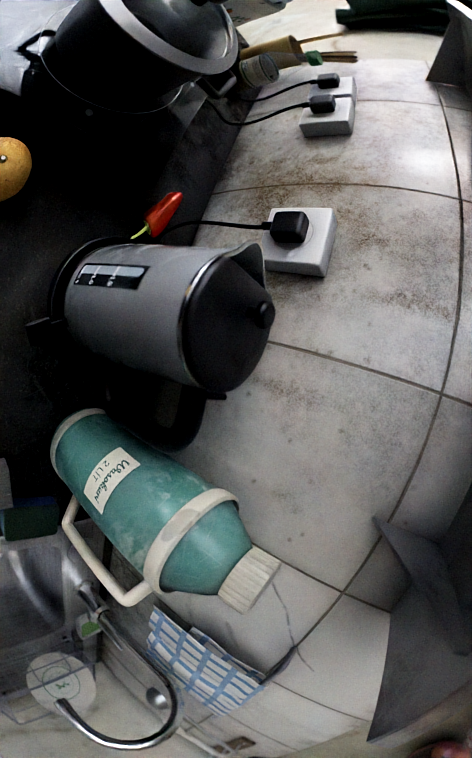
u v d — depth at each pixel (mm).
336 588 232
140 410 436
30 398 277
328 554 246
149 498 216
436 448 198
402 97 184
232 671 235
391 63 170
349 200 259
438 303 203
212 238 380
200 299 164
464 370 186
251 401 321
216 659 253
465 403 184
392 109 201
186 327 166
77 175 220
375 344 243
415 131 189
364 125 234
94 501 233
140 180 241
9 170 129
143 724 337
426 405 209
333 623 223
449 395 195
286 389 297
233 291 182
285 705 217
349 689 177
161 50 88
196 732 298
